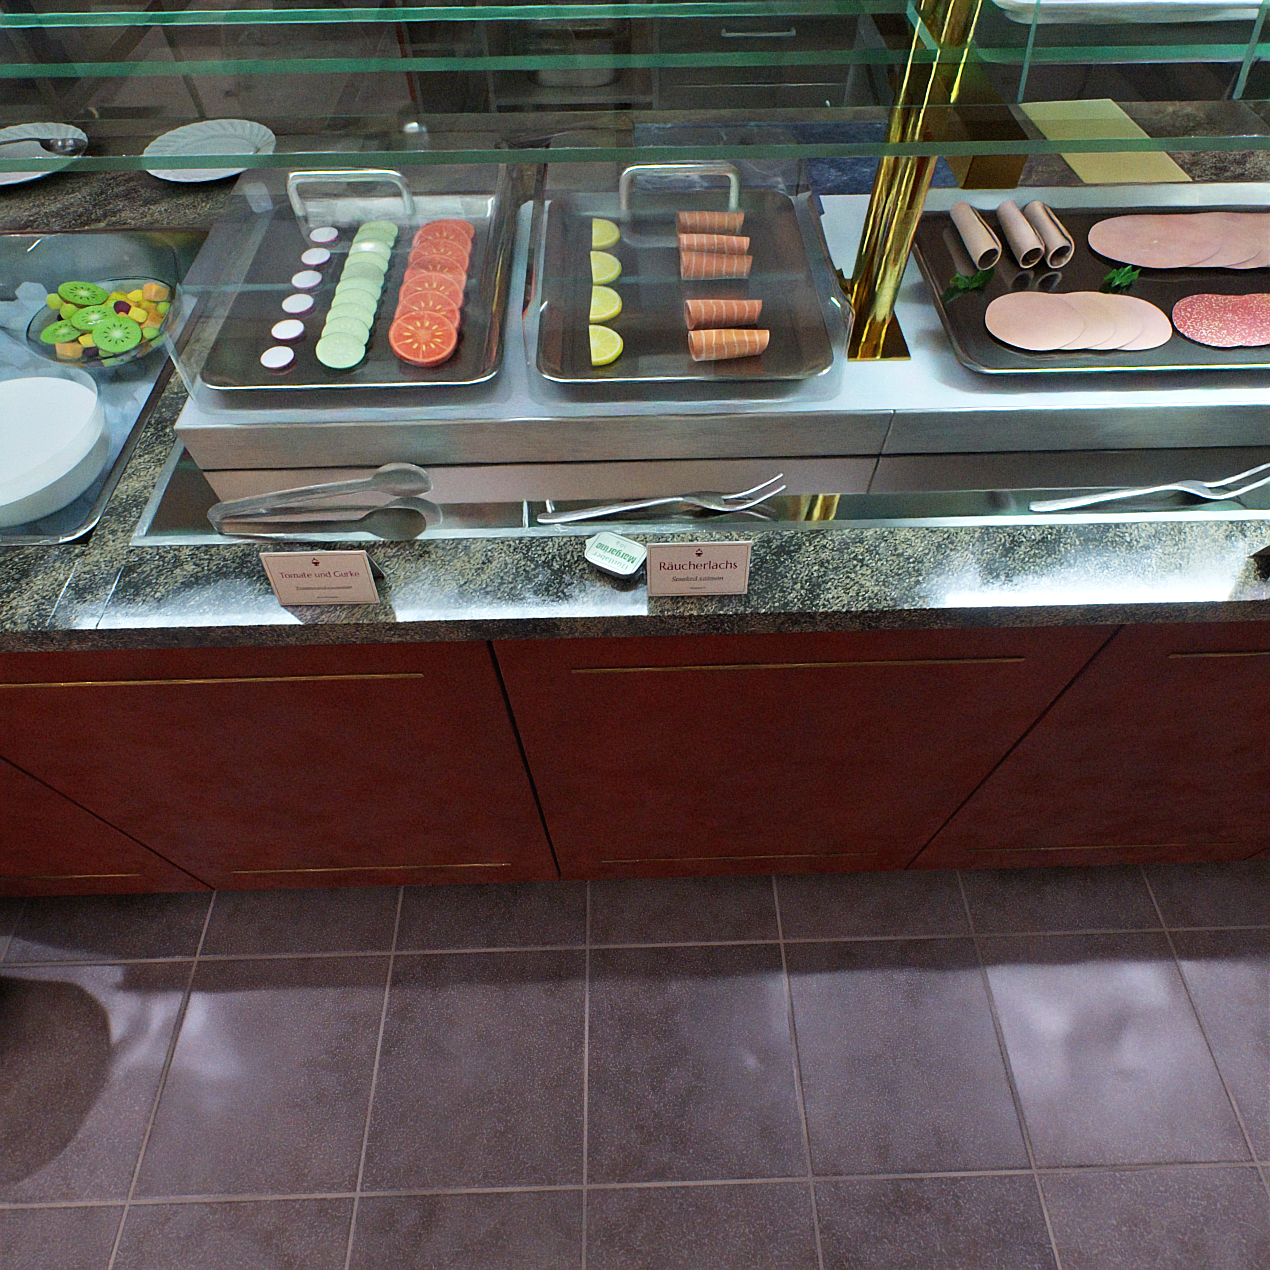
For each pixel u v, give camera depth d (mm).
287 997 1280
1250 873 1389
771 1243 1097
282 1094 1202
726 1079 1211
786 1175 1141
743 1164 1149
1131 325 726
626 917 1350
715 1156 1155
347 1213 1118
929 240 824
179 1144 1166
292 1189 1134
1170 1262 1083
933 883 1381
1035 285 776
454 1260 1088
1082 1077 1210
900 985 1286
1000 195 854
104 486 694
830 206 867
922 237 827
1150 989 1281
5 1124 1182
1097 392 685
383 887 1381
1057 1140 1164
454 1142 1166
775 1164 1149
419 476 660
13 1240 1102
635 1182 1137
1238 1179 1136
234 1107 1193
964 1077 1211
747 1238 1100
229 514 674
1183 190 856
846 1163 1149
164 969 1306
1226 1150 1156
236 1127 1178
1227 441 711
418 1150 1161
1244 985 1284
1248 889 1373
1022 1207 1119
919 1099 1195
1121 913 1350
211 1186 1137
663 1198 1126
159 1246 1098
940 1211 1116
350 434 675
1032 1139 1165
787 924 1342
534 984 1290
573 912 1355
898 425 684
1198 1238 1098
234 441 678
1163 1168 1144
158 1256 1092
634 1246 1096
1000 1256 1088
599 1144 1164
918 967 1302
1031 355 713
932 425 685
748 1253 1091
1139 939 1326
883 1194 1128
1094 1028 1249
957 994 1278
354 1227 1109
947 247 816
